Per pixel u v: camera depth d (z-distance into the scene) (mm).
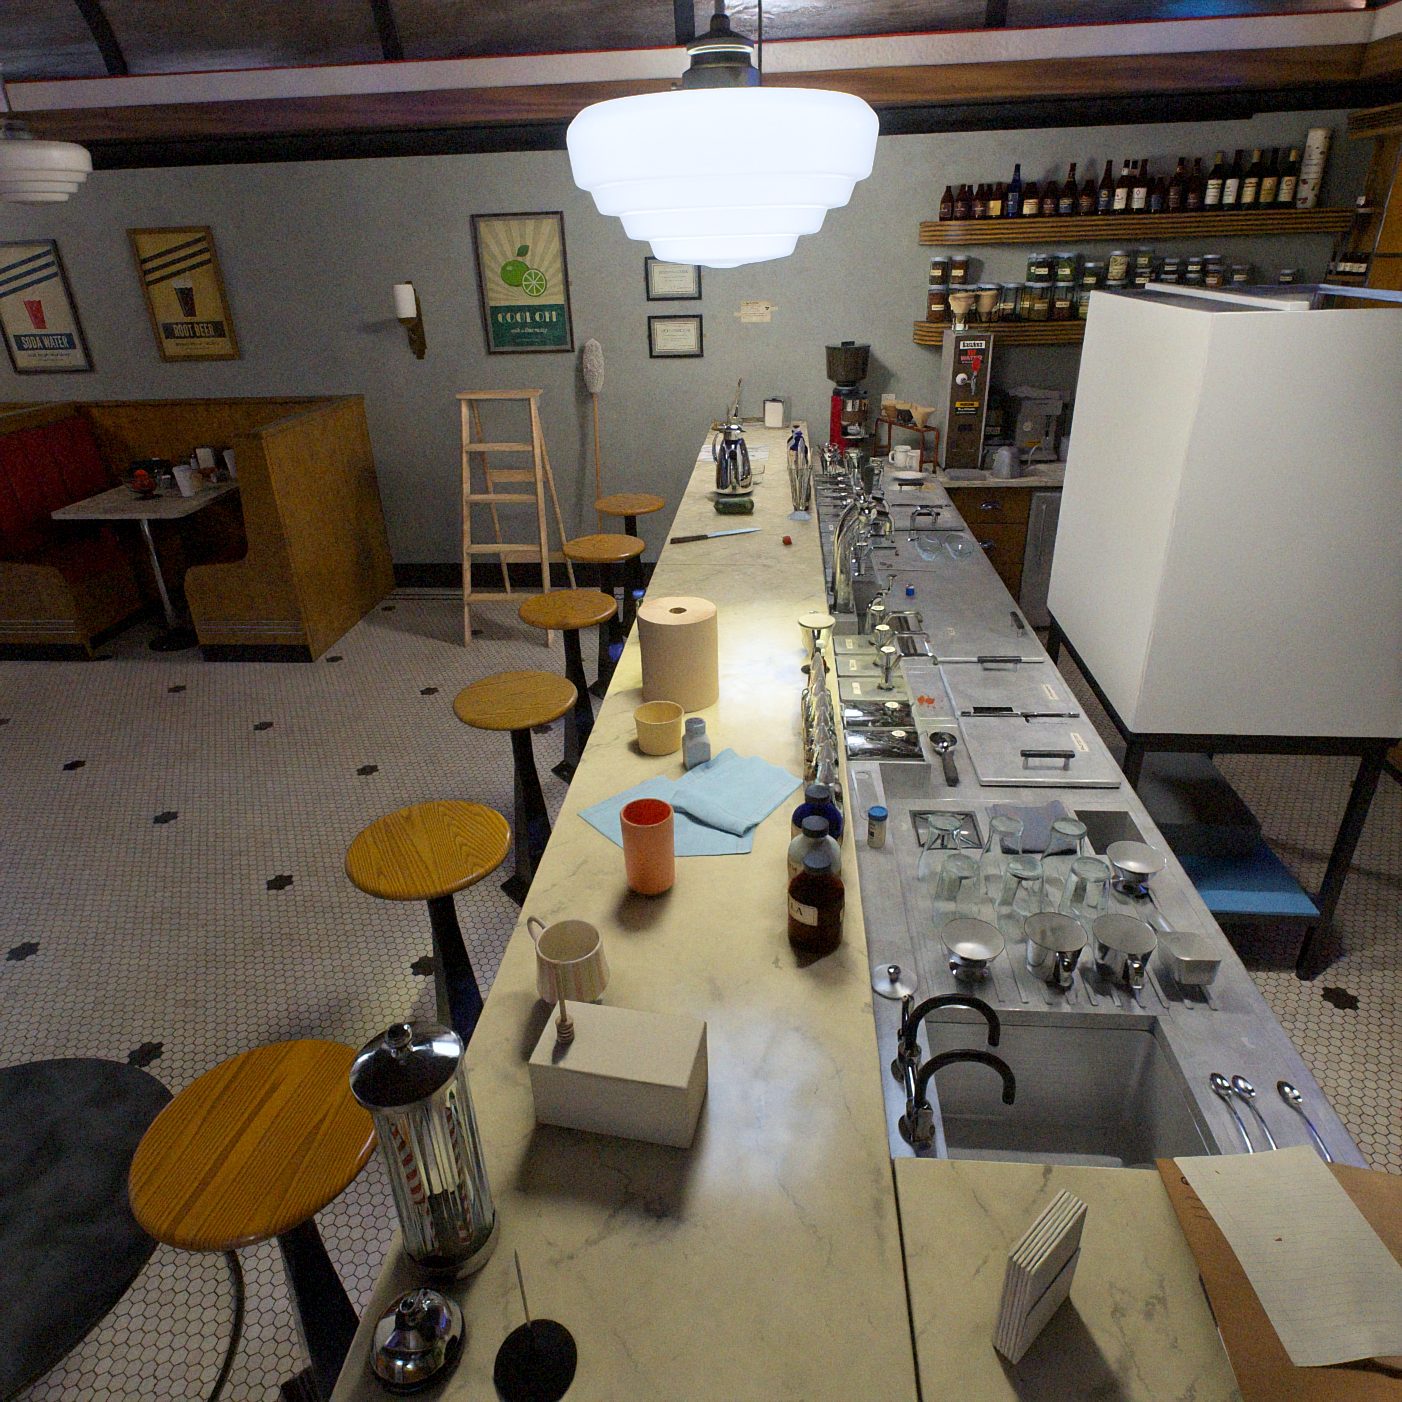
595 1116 1029
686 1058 1014
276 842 3253
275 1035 2450
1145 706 2191
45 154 3622
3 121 3661
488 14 4036
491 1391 812
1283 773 3450
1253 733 2193
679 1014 1200
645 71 4050
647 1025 1059
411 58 4167
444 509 5427
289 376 5165
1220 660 2123
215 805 3485
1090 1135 1454
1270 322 1814
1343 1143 1170
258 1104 1411
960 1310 860
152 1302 1833
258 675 4548
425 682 4413
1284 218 4239
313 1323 1511
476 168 4637
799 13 3961
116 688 4463
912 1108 1085
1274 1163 980
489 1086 1106
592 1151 1023
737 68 1338
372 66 4127
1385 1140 2069
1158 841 1754
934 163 4463
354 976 2640
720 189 1275
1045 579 4571
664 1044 1033
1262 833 3117
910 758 1880
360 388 5161
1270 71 3859
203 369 5188
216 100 4237
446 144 4559
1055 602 2885
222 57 4223
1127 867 1643
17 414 4907
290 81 4179
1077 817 1865
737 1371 820
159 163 4724
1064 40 3878
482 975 2627
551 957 1235
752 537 3095
